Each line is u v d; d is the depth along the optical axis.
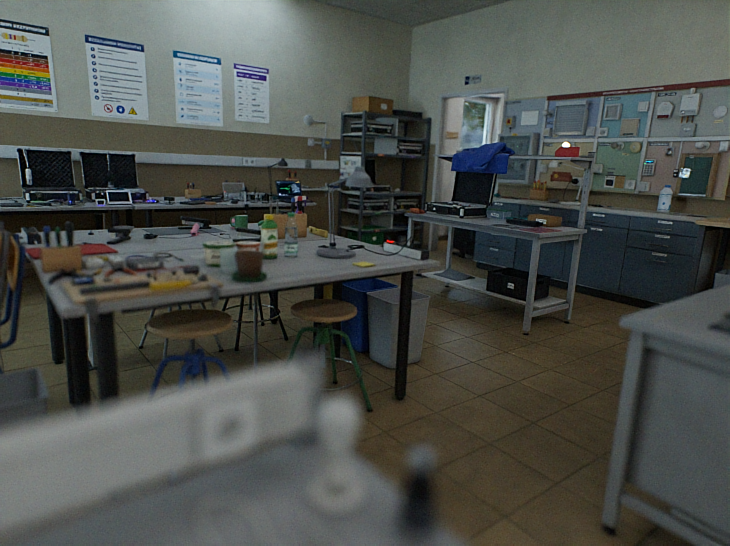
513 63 5.677
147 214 4.404
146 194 4.640
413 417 2.428
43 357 2.952
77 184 4.812
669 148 4.440
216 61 5.361
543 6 5.332
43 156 4.432
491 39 5.878
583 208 3.824
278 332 3.515
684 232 4.171
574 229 3.816
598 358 3.300
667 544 1.697
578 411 2.570
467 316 4.075
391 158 7.088
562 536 1.702
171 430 0.660
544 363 3.172
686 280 4.196
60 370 2.790
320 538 0.636
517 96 5.676
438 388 2.751
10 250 2.105
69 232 1.943
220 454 0.702
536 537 1.691
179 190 5.392
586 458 2.160
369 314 3.047
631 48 4.688
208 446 0.688
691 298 1.865
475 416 2.466
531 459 2.131
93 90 4.740
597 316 4.239
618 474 1.671
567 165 5.000
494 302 4.528
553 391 2.783
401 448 2.164
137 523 0.655
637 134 4.652
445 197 7.916
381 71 6.689
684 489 1.558
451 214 4.331
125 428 0.626
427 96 6.770
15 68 4.372
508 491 1.916
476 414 2.486
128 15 4.801
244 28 5.479
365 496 0.721
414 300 2.932
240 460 0.793
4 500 0.560
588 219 4.798
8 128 4.424
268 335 3.448
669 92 4.423
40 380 1.742
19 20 4.334
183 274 1.912
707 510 1.516
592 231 4.779
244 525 0.657
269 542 0.624
